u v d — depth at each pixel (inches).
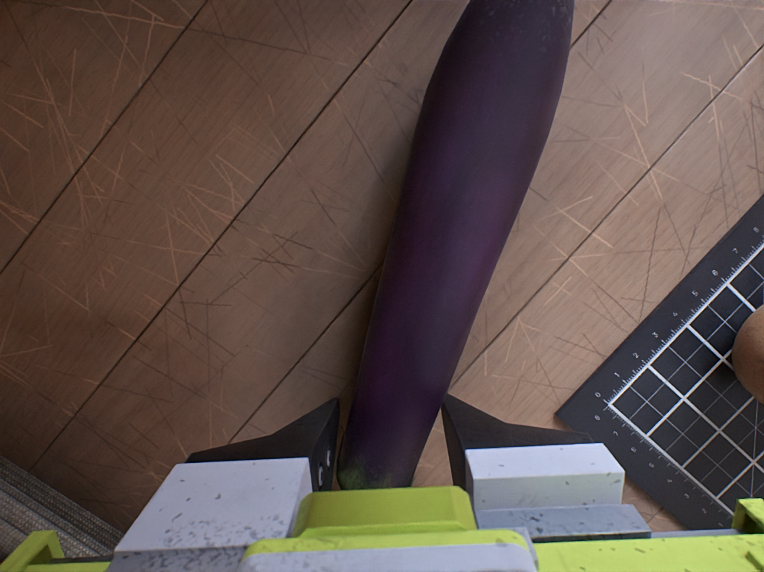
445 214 5.53
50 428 7.49
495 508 4.12
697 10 6.80
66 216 6.96
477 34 5.15
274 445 4.93
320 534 3.02
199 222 7.04
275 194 7.01
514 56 5.06
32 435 7.49
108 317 7.23
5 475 7.19
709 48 6.89
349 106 6.85
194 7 6.56
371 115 6.88
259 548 2.97
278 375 7.48
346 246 7.18
